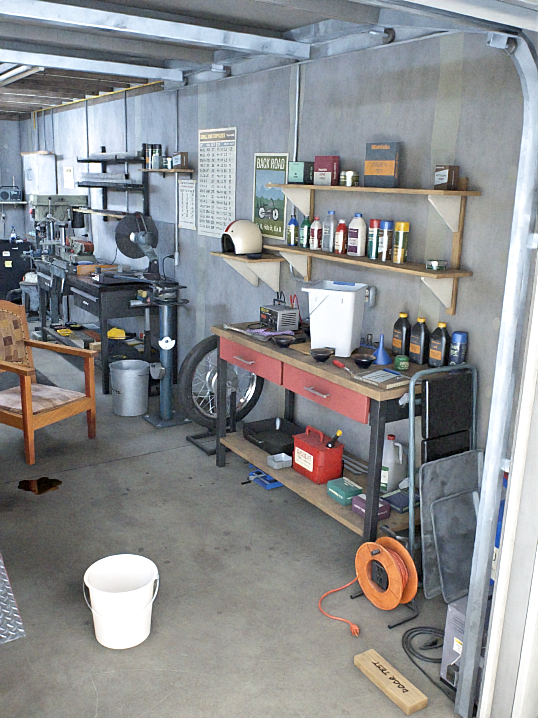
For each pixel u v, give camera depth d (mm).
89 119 7098
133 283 5625
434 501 2964
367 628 2779
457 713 2337
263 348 3634
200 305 5478
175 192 5579
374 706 2362
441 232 3290
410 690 2389
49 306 8641
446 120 3184
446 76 3154
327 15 2094
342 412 3148
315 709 2341
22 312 4757
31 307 8546
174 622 2780
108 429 4872
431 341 3278
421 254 3416
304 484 3622
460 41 3065
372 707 2357
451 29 1936
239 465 4329
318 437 3751
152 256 5676
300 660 2581
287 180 4036
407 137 3403
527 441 1914
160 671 2500
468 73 3050
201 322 5498
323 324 3439
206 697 2381
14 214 9635
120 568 2777
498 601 2037
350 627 2782
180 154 5185
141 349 6161
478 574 2194
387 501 3389
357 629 2731
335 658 2597
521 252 1924
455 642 2390
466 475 3107
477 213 3099
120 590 2794
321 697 2397
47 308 8645
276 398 4693
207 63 3048
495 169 2990
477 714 2198
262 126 4459
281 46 2474
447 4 1415
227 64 3064
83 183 6680
